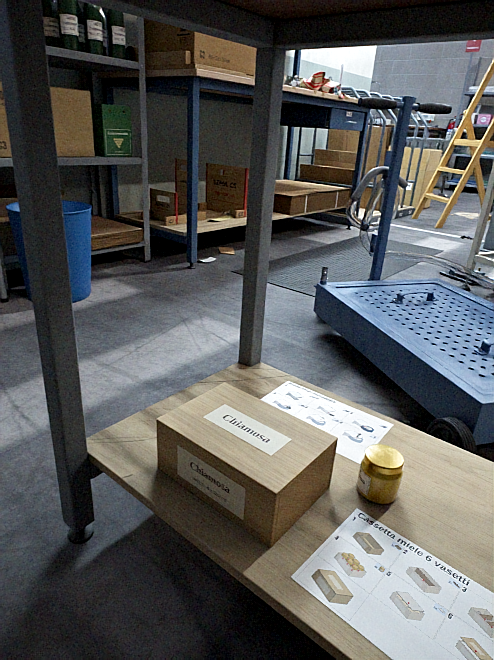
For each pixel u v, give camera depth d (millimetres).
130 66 2012
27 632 656
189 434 655
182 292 2020
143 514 866
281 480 580
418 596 547
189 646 652
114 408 1178
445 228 3890
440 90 6967
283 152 3784
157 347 1512
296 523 638
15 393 1214
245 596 727
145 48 2139
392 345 1241
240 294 2041
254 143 871
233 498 617
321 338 1656
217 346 1545
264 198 899
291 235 3258
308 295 2083
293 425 690
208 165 2867
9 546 785
